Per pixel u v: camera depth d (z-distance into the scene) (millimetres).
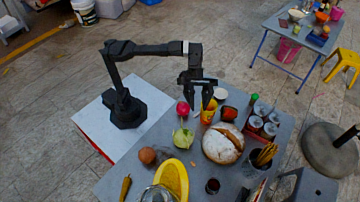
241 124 967
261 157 693
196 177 799
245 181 787
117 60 687
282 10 1805
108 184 774
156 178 731
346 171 1200
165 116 994
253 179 780
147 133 930
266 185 774
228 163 811
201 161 843
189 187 773
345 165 1221
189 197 748
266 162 713
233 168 823
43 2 2277
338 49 1804
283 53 2046
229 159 793
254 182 784
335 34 1563
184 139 824
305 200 923
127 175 801
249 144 896
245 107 1036
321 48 1411
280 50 2075
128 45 703
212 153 807
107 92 1077
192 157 855
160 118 987
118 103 903
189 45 643
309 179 993
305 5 1768
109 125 1001
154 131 938
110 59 696
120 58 677
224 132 853
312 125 1460
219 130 864
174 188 704
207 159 849
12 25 2315
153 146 887
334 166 1222
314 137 1372
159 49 665
